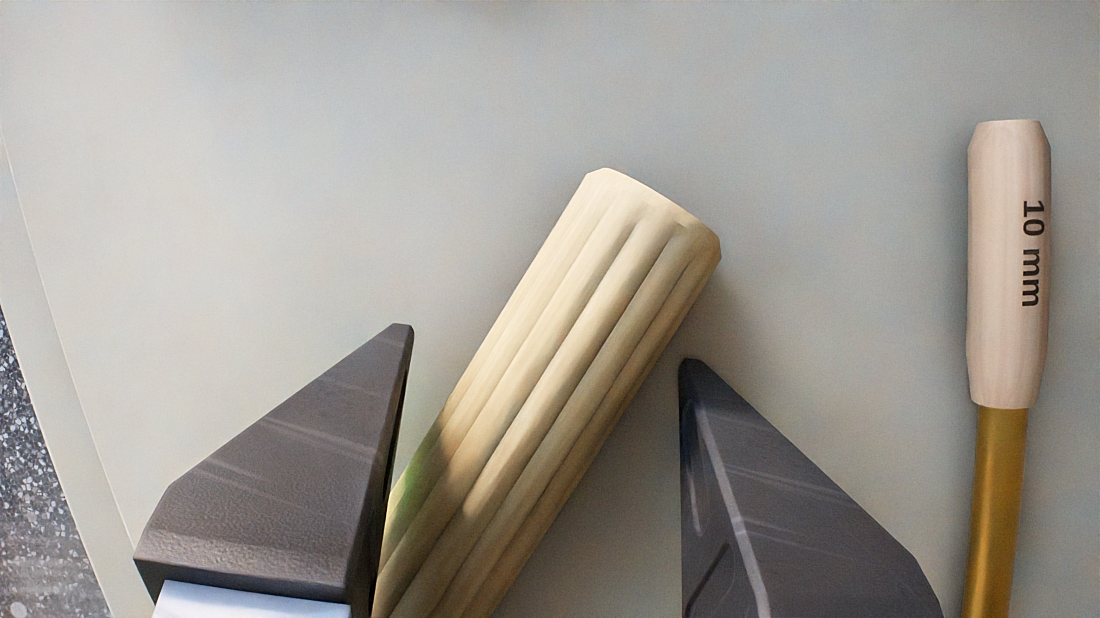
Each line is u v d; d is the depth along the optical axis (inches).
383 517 4.71
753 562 3.90
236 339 6.08
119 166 5.96
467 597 5.17
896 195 5.95
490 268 6.02
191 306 6.06
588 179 5.22
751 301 6.03
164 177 5.97
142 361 6.10
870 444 6.12
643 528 6.19
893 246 5.99
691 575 4.77
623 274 4.91
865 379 6.08
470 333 6.06
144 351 6.09
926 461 6.13
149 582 3.47
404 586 5.14
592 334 4.94
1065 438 6.11
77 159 5.96
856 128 5.91
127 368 6.10
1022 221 5.30
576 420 5.04
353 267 6.02
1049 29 5.82
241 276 6.03
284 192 5.98
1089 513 6.17
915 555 6.20
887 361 6.06
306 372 6.10
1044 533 6.19
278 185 5.97
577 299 4.95
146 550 3.36
